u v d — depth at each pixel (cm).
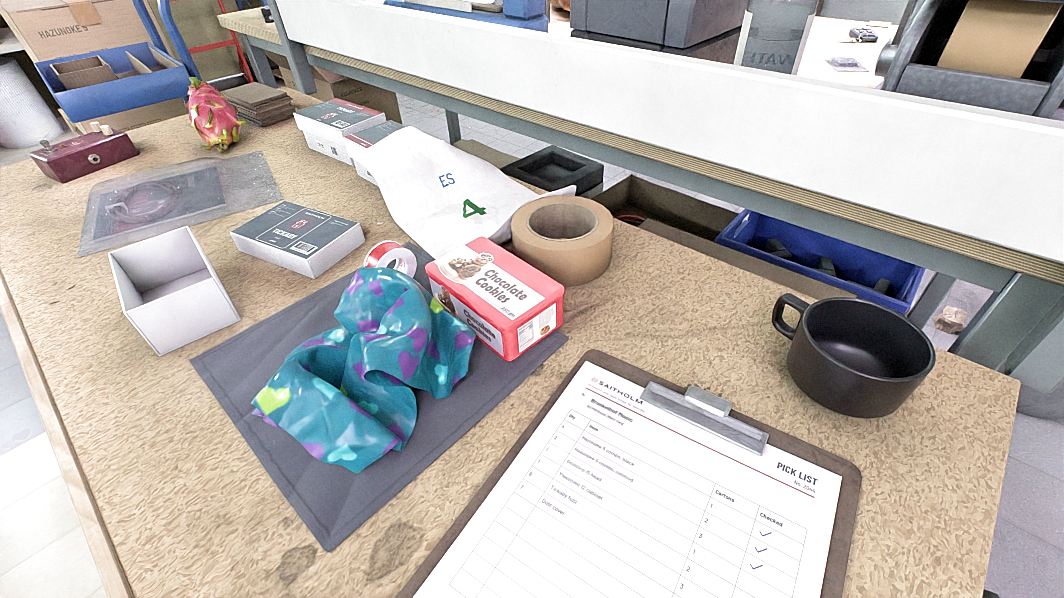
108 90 98.7
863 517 32.9
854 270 125.2
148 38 137.1
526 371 43.6
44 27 122.1
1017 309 47.8
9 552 111.5
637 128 59.6
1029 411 127.3
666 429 38.2
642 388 41.3
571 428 38.5
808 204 53.3
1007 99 40.2
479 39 69.7
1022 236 40.0
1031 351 43.4
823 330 42.1
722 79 49.7
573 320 48.6
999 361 51.2
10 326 51.1
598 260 51.9
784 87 46.3
